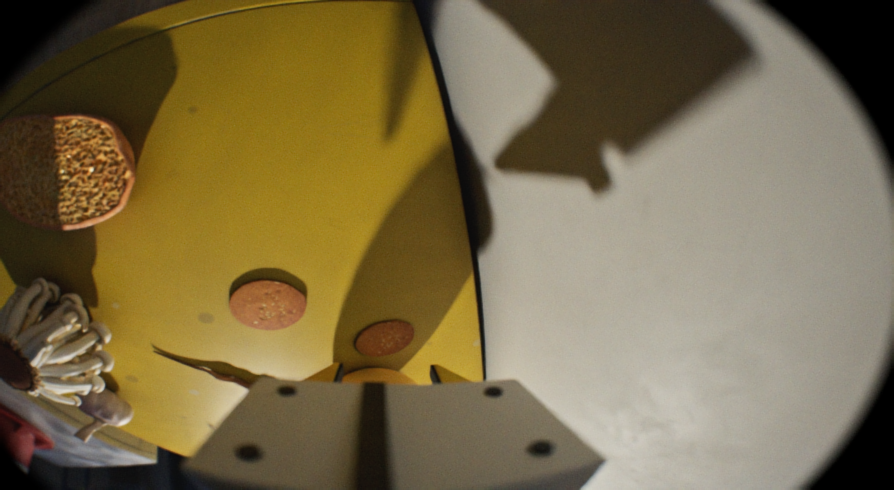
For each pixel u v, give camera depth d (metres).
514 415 0.069
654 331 0.104
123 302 0.112
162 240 0.113
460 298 0.238
